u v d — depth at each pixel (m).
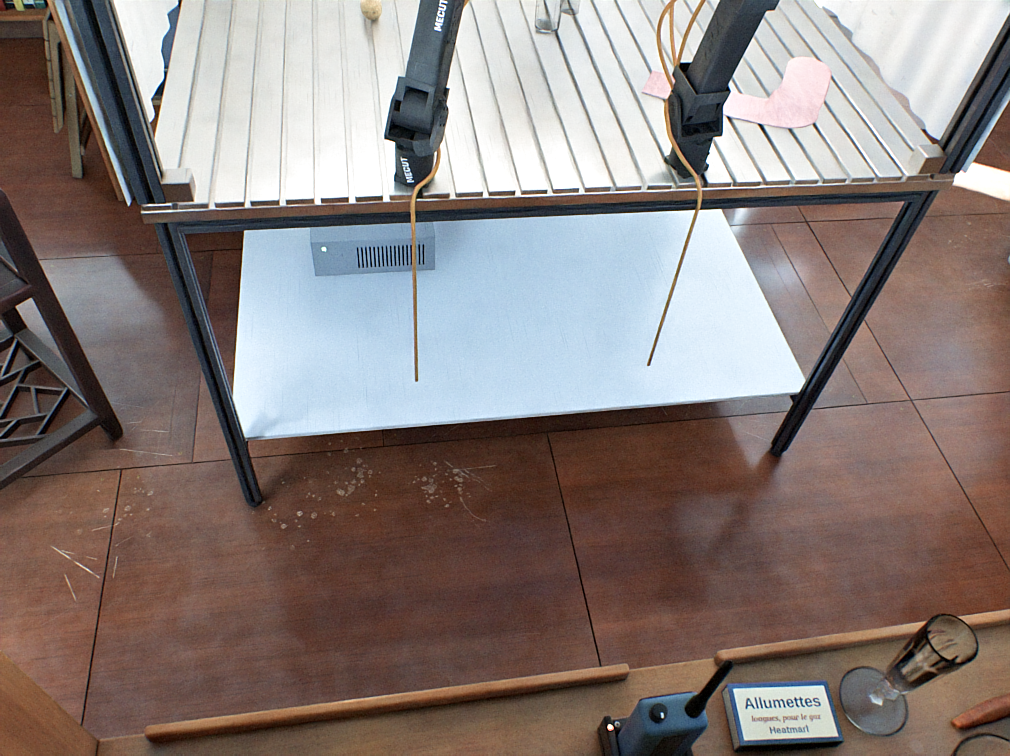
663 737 0.712
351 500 1.900
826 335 2.360
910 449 2.117
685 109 1.251
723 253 2.208
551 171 1.310
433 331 1.949
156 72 1.371
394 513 1.887
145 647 1.648
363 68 1.465
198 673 1.624
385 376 1.851
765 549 1.898
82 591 1.712
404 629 1.714
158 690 1.597
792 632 1.772
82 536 1.792
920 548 1.930
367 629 1.708
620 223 2.256
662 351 1.962
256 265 2.047
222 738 0.807
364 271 2.048
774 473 2.037
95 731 1.540
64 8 0.972
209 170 1.249
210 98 1.371
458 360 1.897
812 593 1.835
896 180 1.383
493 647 1.703
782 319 2.388
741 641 1.751
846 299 2.464
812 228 2.670
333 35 1.530
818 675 0.893
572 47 1.566
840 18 1.719
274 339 1.896
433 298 2.019
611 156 1.349
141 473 1.904
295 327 1.925
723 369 1.940
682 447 2.067
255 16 1.555
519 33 1.586
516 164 1.315
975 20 1.346
